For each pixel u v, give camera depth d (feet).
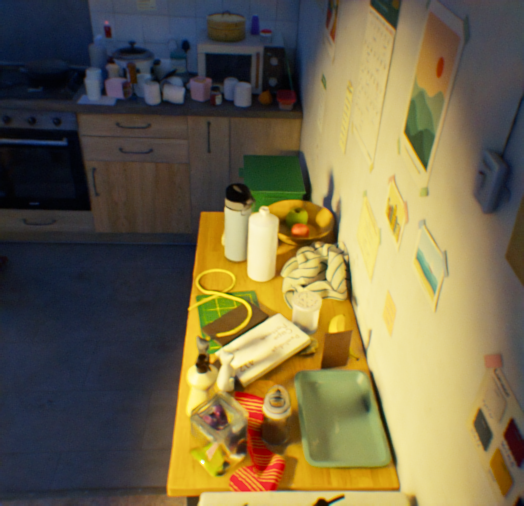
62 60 10.752
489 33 2.565
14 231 10.920
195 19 10.407
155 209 10.498
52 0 10.171
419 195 3.439
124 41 10.589
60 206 10.314
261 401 4.172
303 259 5.553
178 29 10.493
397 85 3.961
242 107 9.453
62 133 9.520
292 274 5.431
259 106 9.528
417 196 3.476
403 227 3.733
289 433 4.049
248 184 8.035
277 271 5.667
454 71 2.933
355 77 5.354
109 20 10.347
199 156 9.912
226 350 4.606
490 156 2.388
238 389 4.363
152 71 9.925
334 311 5.185
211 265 5.705
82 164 9.852
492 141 2.497
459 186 2.840
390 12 4.176
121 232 10.765
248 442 3.798
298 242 5.963
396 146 3.947
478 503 2.620
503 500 2.380
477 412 2.598
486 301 2.527
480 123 2.621
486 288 2.528
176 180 10.167
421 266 3.371
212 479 3.730
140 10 10.297
